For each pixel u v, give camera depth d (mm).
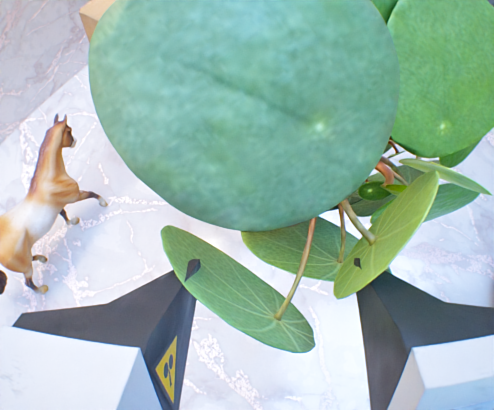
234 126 84
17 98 533
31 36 486
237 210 93
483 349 60
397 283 99
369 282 96
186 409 371
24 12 446
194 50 77
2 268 447
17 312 418
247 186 90
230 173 88
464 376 55
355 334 411
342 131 89
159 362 79
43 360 63
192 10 74
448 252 456
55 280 442
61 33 535
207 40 76
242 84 81
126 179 513
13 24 442
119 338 74
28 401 53
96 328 77
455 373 56
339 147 90
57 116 380
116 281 443
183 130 84
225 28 75
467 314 75
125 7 75
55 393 56
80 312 84
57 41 539
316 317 422
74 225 479
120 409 56
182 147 85
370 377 92
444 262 450
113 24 77
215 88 81
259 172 89
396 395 69
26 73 521
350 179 95
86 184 510
